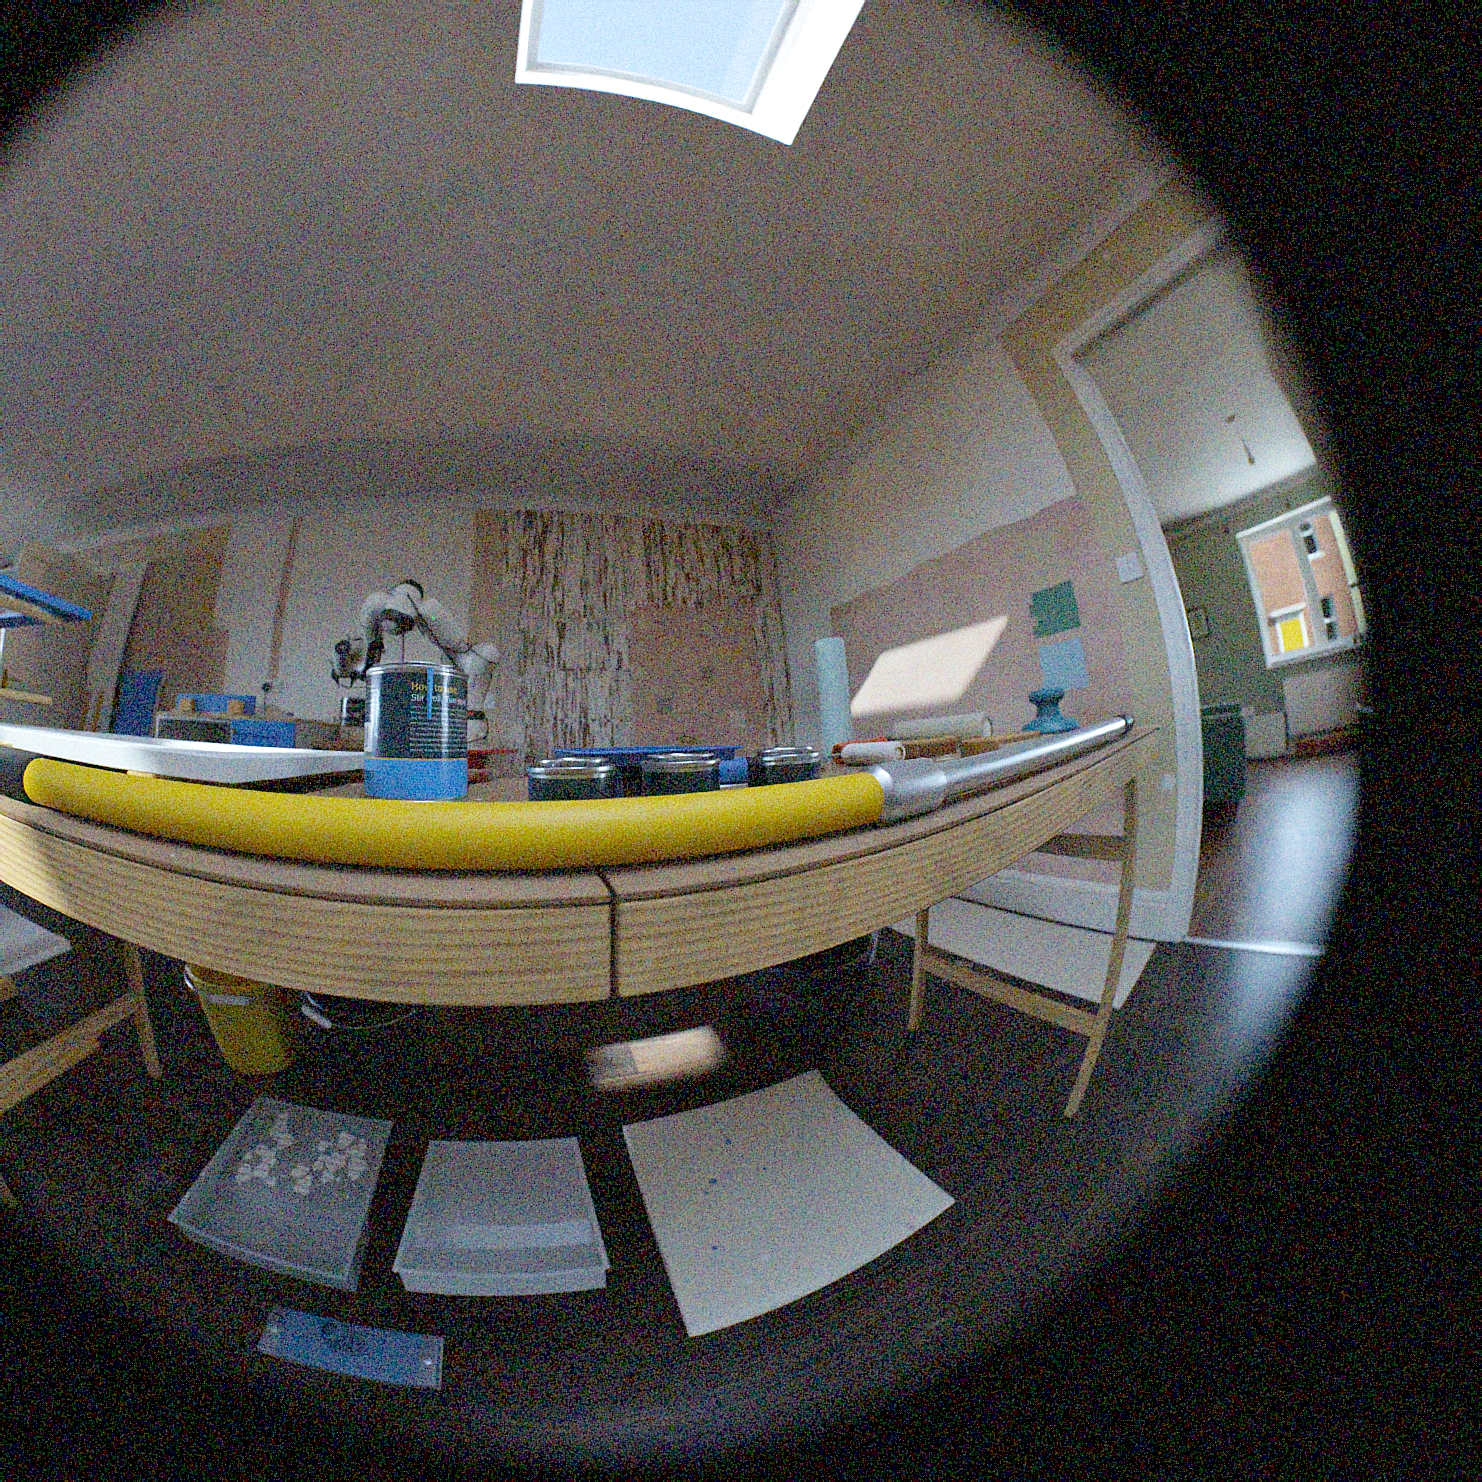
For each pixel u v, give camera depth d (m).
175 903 0.105
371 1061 0.577
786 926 0.140
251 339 1.133
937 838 0.158
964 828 0.162
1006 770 0.198
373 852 0.139
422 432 1.965
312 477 2.186
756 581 2.869
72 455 1.238
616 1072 0.731
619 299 1.251
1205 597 1.251
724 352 1.481
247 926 0.110
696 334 1.400
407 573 2.504
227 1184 0.224
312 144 0.487
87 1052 0.308
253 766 0.260
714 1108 0.559
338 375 1.472
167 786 0.132
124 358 0.906
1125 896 0.254
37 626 1.439
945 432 1.348
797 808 0.167
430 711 0.340
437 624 1.378
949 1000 0.694
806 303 1.156
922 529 1.595
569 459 2.297
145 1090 0.325
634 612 2.682
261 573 2.348
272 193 0.593
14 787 0.100
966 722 0.571
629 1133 0.521
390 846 0.140
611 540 2.745
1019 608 1.117
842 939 0.142
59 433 1.045
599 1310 0.165
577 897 0.132
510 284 1.167
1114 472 0.617
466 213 0.860
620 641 2.635
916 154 0.439
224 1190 0.213
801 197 0.732
